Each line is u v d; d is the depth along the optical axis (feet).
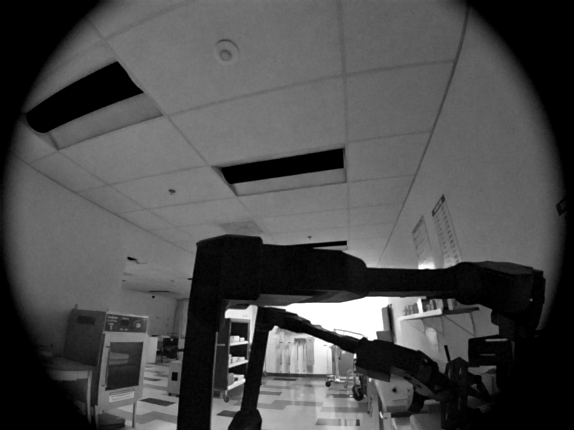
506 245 3.492
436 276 0.704
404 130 5.924
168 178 7.859
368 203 9.512
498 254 3.730
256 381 1.902
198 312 0.522
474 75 3.697
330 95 5.042
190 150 6.623
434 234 6.694
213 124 5.772
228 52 4.060
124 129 5.781
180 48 4.044
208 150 6.634
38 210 7.131
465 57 3.831
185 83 4.720
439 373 1.365
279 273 0.526
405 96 4.994
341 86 4.835
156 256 12.675
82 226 8.771
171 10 3.424
